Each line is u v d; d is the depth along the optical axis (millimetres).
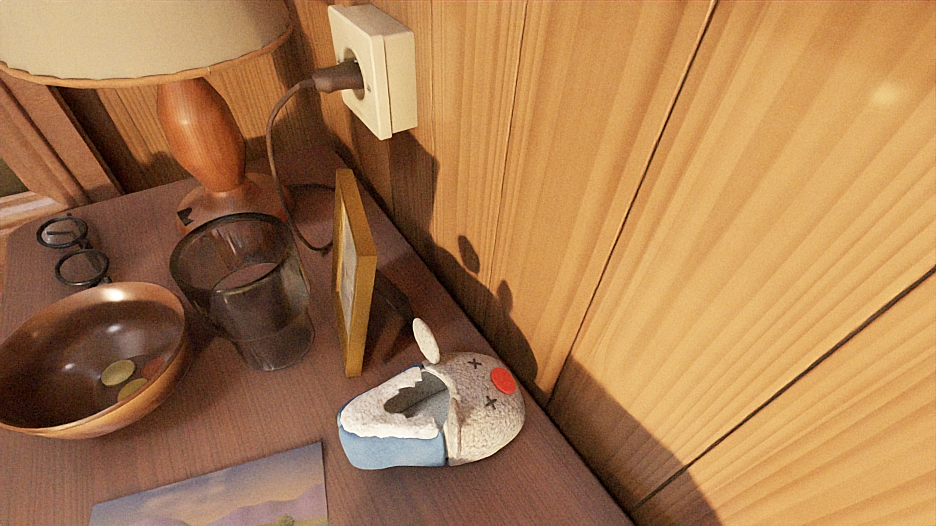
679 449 244
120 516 281
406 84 340
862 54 118
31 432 260
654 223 199
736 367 191
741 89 147
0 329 376
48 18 261
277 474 304
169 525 279
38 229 437
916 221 122
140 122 557
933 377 132
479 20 249
